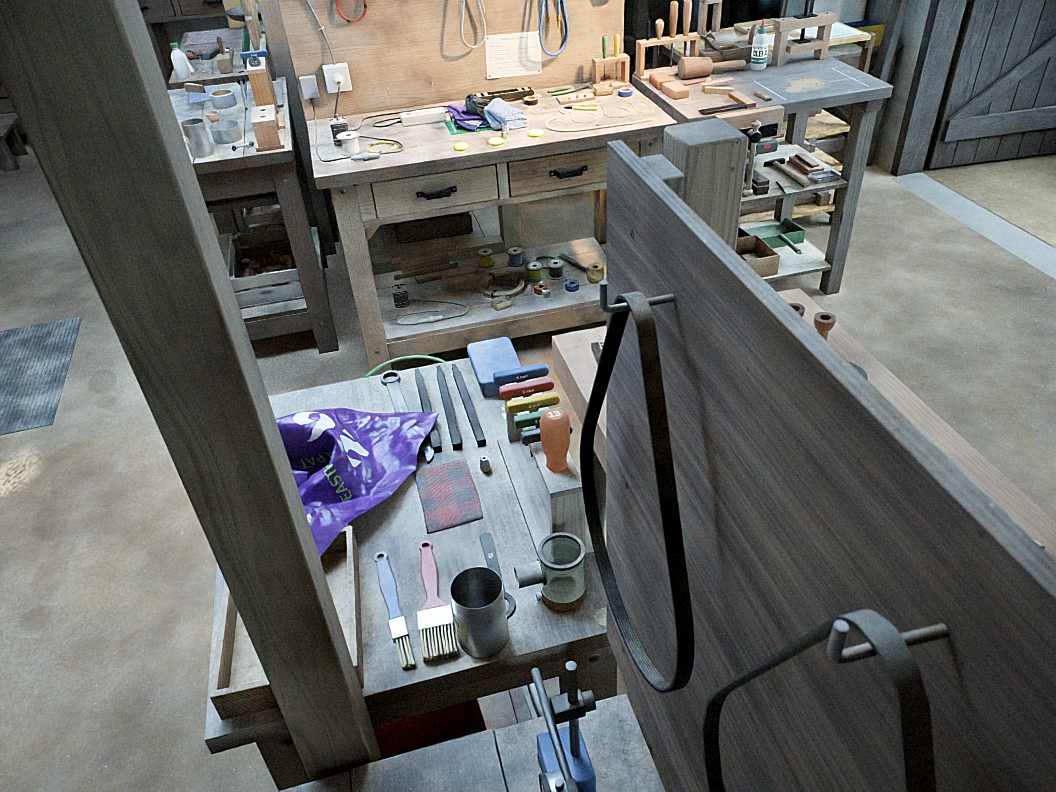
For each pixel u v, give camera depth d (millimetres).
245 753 1952
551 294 3182
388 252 3545
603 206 3396
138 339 630
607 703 1069
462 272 3365
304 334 3423
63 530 2582
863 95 2890
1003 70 4081
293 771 1234
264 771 1914
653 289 586
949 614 328
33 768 1959
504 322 3082
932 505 324
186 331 636
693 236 498
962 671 328
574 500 1195
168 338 636
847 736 435
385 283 3327
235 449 712
